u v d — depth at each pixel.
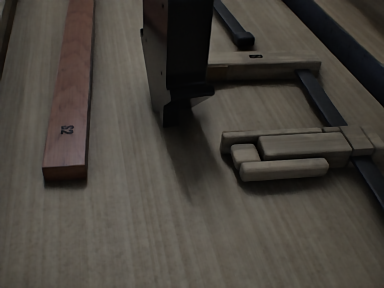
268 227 0.351
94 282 0.303
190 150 0.418
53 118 0.413
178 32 0.352
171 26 0.346
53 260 0.314
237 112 0.472
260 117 0.467
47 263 0.312
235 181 0.389
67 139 0.391
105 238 0.332
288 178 0.386
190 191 0.376
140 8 0.669
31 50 0.547
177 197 0.370
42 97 0.470
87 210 0.352
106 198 0.364
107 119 0.447
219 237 0.340
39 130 0.427
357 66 0.588
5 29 0.543
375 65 0.550
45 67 0.518
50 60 0.531
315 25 0.688
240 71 0.513
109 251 0.323
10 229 0.333
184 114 0.463
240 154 0.390
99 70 0.520
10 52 0.540
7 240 0.325
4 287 0.295
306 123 0.464
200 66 0.381
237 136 0.401
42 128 0.429
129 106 0.467
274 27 0.646
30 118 0.440
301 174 0.385
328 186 0.392
